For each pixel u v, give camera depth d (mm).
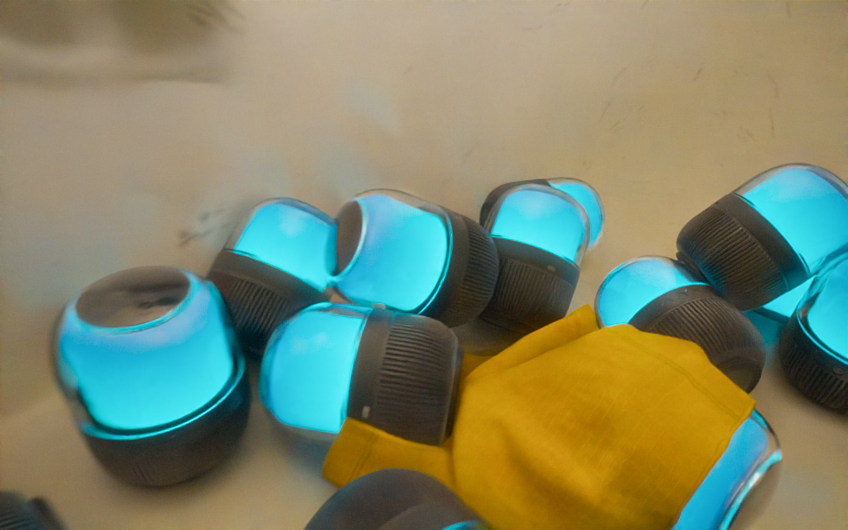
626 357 333
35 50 332
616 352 338
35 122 344
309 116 482
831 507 364
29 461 349
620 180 791
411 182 594
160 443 300
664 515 286
